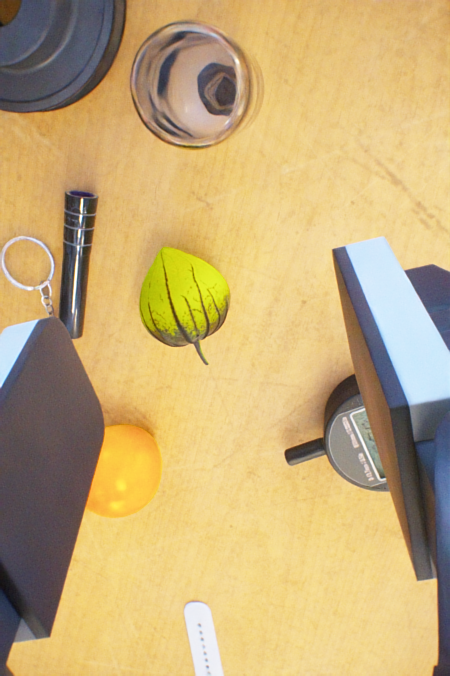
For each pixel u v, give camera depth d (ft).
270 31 0.908
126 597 1.344
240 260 1.038
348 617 1.273
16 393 0.236
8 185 1.052
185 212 1.023
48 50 0.884
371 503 1.168
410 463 0.175
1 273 1.113
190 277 0.938
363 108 0.926
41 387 0.258
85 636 1.405
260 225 1.012
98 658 1.424
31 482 0.232
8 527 0.210
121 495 1.045
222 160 0.984
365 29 0.889
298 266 1.027
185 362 1.121
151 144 0.992
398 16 0.877
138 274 1.074
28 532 0.222
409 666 1.295
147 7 0.921
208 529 1.246
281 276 1.037
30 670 1.472
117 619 1.371
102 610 1.368
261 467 1.176
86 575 1.339
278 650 1.333
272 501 1.200
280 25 0.903
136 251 1.060
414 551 0.194
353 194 0.973
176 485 1.220
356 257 0.247
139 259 1.064
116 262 1.072
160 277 0.946
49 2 0.820
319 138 0.951
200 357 1.018
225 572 1.279
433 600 1.226
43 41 0.846
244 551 1.253
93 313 1.114
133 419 1.180
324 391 1.100
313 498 1.183
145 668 1.413
